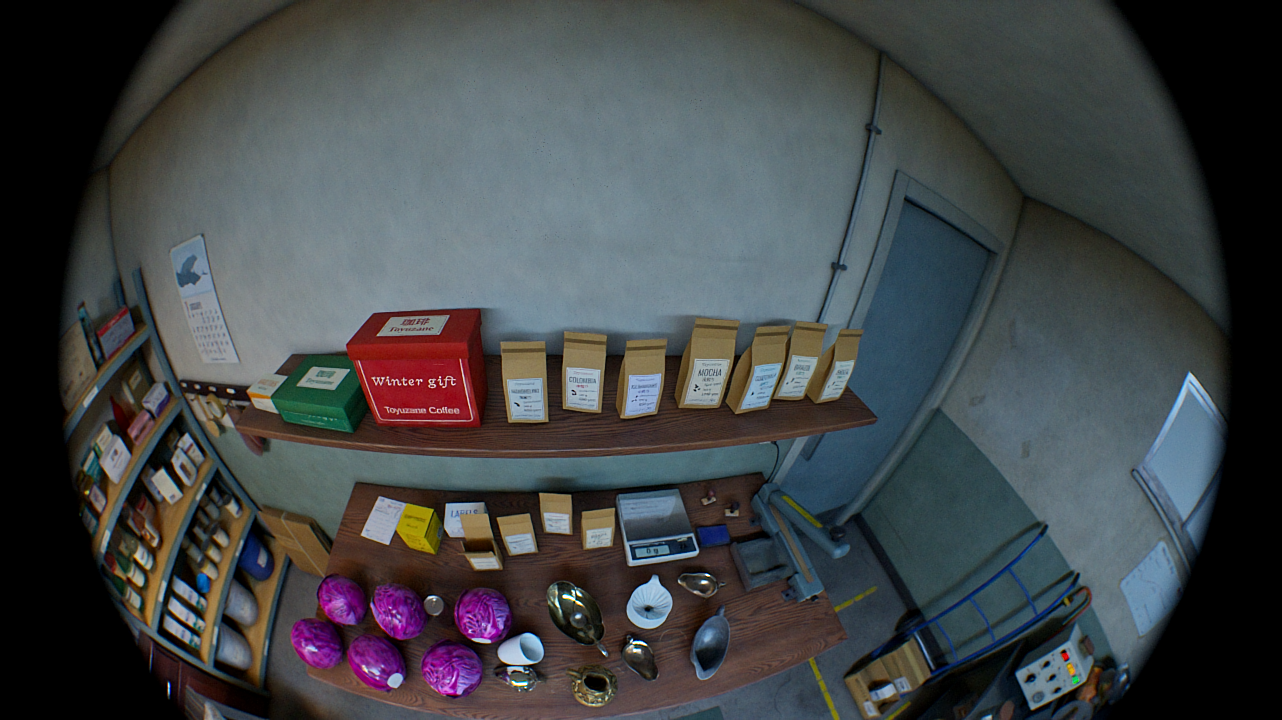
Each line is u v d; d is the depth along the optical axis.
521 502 1.029
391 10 0.298
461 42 0.398
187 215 0.265
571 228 0.663
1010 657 0.465
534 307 0.739
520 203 0.611
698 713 0.981
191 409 0.520
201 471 0.527
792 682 1.098
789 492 1.540
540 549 0.897
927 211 0.844
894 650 1.040
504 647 0.568
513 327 0.753
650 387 0.623
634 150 0.602
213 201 0.310
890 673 0.974
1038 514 0.741
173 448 0.414
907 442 1.574
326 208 0.484
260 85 0.237
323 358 0.537
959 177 0.743
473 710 0.435
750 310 0.864
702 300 0.819
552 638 0.667
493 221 0.617
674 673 0.620
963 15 0.195
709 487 1.200
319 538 0.993
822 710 0.920
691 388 0.668
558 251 0.684
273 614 0.658
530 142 0.550
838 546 0.723
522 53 0.446
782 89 0.565
